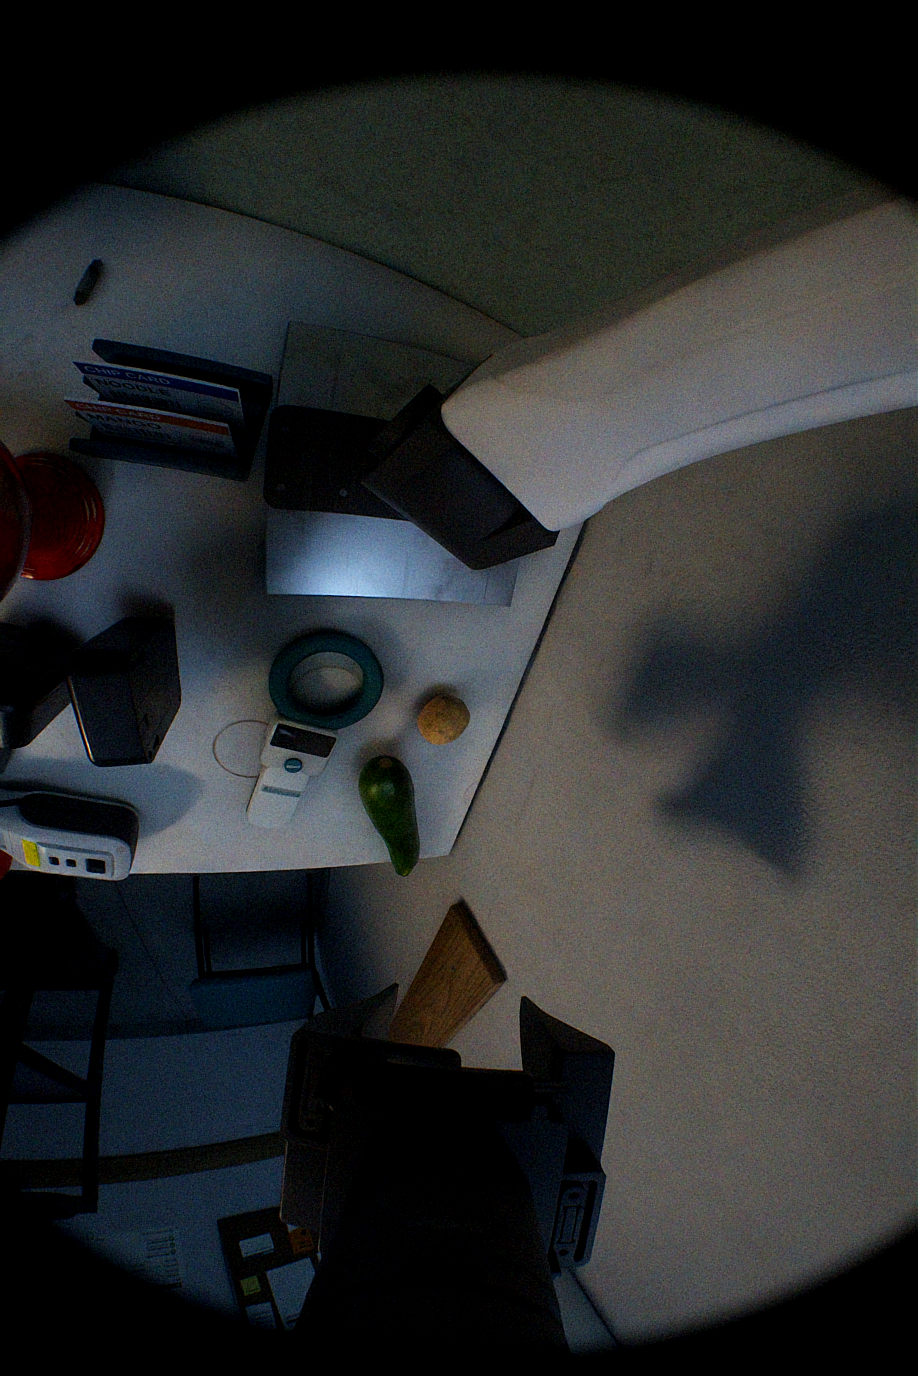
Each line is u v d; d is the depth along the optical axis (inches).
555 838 13.61
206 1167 35.60
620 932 10.56
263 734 11.58
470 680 14.18
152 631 7.20
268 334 6.01
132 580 7.65
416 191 3.61
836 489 6.23
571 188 3.14
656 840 10.07
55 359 4.08
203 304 4.94
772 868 7.25
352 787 14.29
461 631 12.95
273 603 9.77
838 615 6.48
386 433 4.56
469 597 11.83
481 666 14.07
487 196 3.62
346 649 10.71
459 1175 2.29
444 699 12.84
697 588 9.56
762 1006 6.56
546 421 3.44
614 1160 8.21
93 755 6.03
